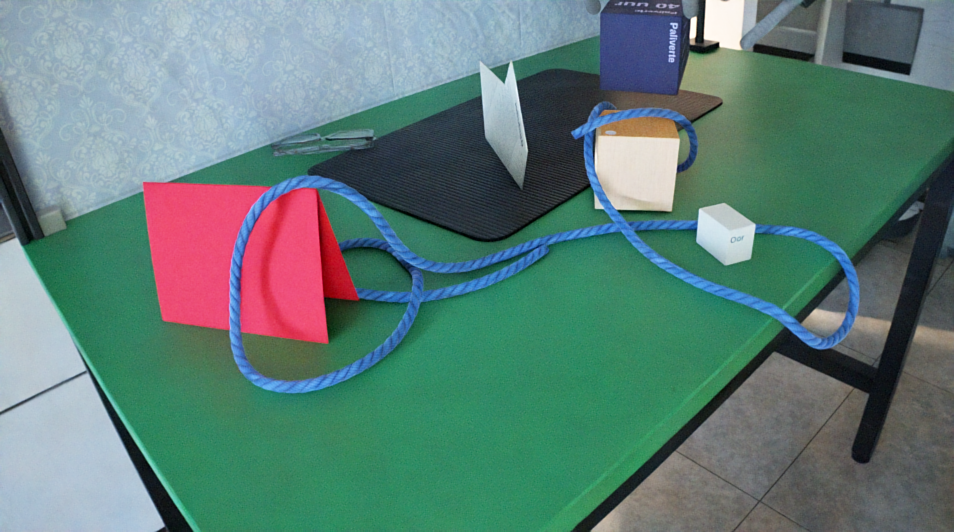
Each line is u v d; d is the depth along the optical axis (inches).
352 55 41.36
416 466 17.77
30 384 38.63
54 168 31.80
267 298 22.70
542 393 19.80
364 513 16.55
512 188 31.25
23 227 30.72
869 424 52.47
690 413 19.58
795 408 60.89
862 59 87.31
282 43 37.93
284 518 16.54
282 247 21.90
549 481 17.00
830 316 72.01
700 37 50.37
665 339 21.43
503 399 19.71
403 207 30.45
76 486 42.87
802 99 39.83
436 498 16.81
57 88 30.63
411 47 44.13
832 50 92.34
